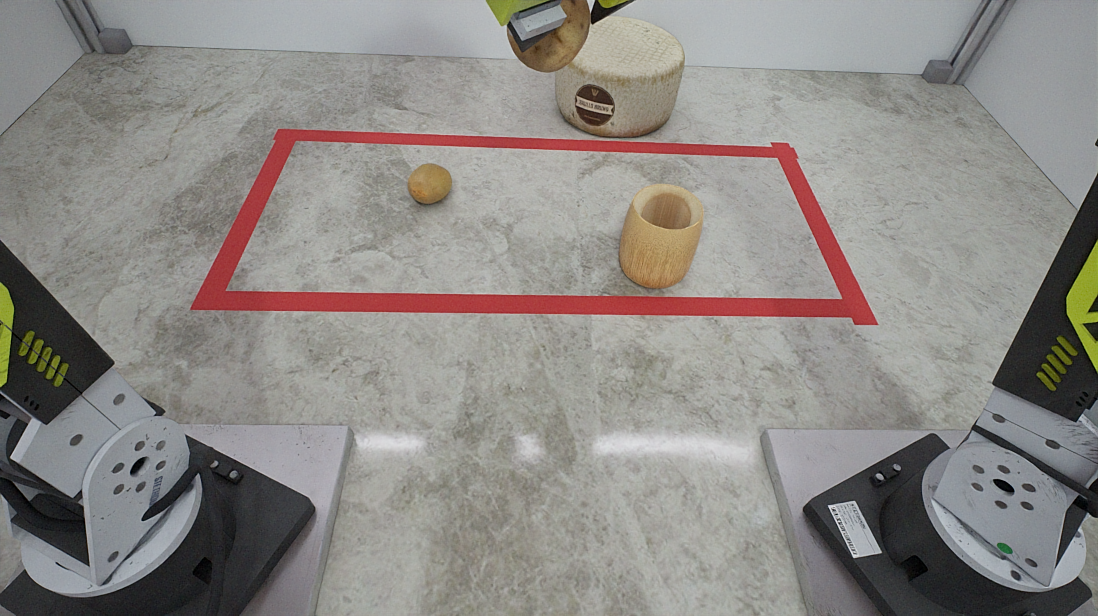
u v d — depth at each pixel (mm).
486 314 596
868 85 937
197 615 380
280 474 459
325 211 684
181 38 903
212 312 581
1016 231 720
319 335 569
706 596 432
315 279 615
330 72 885
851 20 899
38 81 804
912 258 680
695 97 888
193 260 625
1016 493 331
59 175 703
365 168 740
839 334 600
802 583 435
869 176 779
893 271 664
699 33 910
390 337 571
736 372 564
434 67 910
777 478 481
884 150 820
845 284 647
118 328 563
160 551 341
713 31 908
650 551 451
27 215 657
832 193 752
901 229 712
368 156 756
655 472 494
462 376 546
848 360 579
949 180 782
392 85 870
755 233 695
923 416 542
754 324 604
